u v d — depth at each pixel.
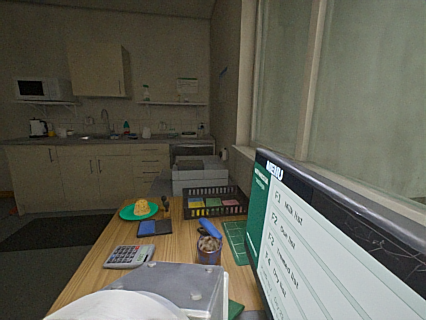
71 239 1.886
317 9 0.690
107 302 0.063
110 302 0.063
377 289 0.159
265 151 0.468
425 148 2.474
